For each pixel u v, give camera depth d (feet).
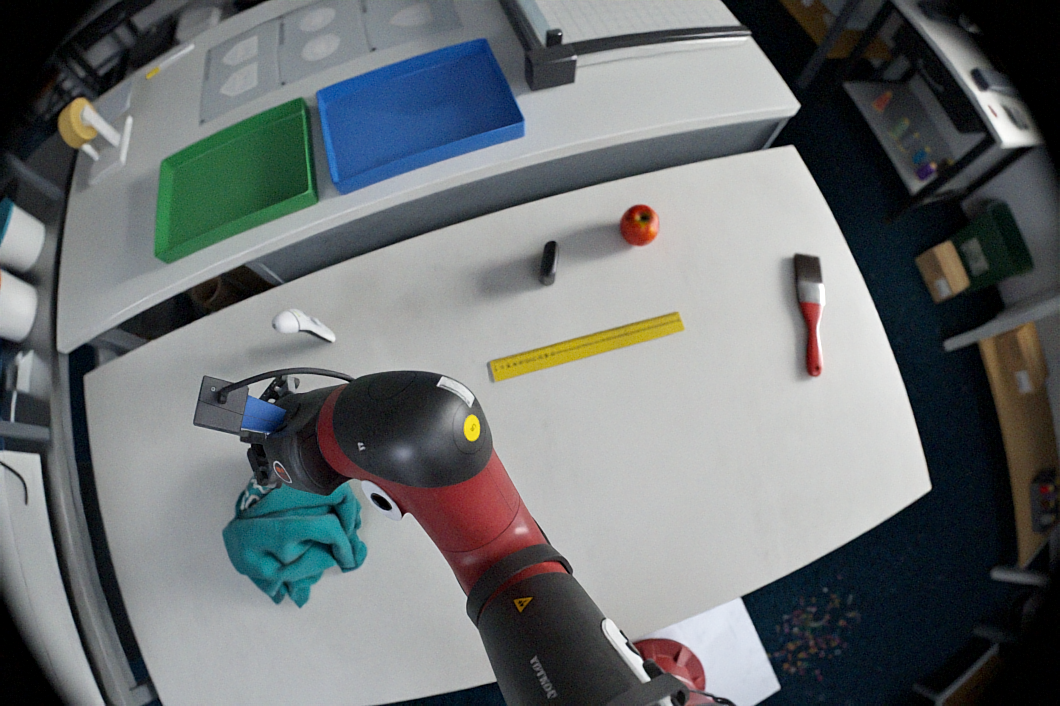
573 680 0.764
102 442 2.339
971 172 4.853
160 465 2.312
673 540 2.216
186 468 2.309
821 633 4.476
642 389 2.360
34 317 2.238
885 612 4.472
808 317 2.373
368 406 1.057
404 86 2.434
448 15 2.566
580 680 0.761
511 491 1.238
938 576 4.511
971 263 4.903
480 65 2.453
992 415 4.892
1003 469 4.732
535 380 2.377
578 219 2.540
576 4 2.426
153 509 2.262
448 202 2.588
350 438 1.063
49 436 2.072
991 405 4.921
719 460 2.286
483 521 1.151
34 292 2.252
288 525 1.889
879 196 5.530
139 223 2.333
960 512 4.660
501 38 2.509
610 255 2.497
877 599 4.515
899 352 5.095
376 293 2.478
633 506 2.253
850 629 4.461
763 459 2.281
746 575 2.169
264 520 1.882
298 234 2.318
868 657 4.365
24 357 2.185
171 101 2.530
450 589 2.188
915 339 5.125
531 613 0.951
